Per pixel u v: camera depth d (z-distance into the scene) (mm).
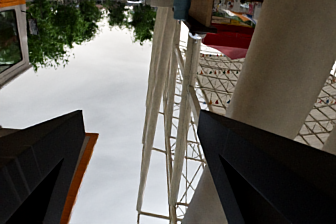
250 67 377
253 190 53
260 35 349
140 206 5666
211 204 524
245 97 392
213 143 63
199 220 575
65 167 54
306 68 308
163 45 3376
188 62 3496
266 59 340
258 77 360
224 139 56
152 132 4278
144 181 5081
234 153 51
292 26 294
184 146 4473
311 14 272
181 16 798
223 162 58
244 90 394
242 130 52
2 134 1345
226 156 55
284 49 313
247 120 395
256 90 368
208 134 67
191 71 3466
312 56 297
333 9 257
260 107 369
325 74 319
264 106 364
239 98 409
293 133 383
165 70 3609
